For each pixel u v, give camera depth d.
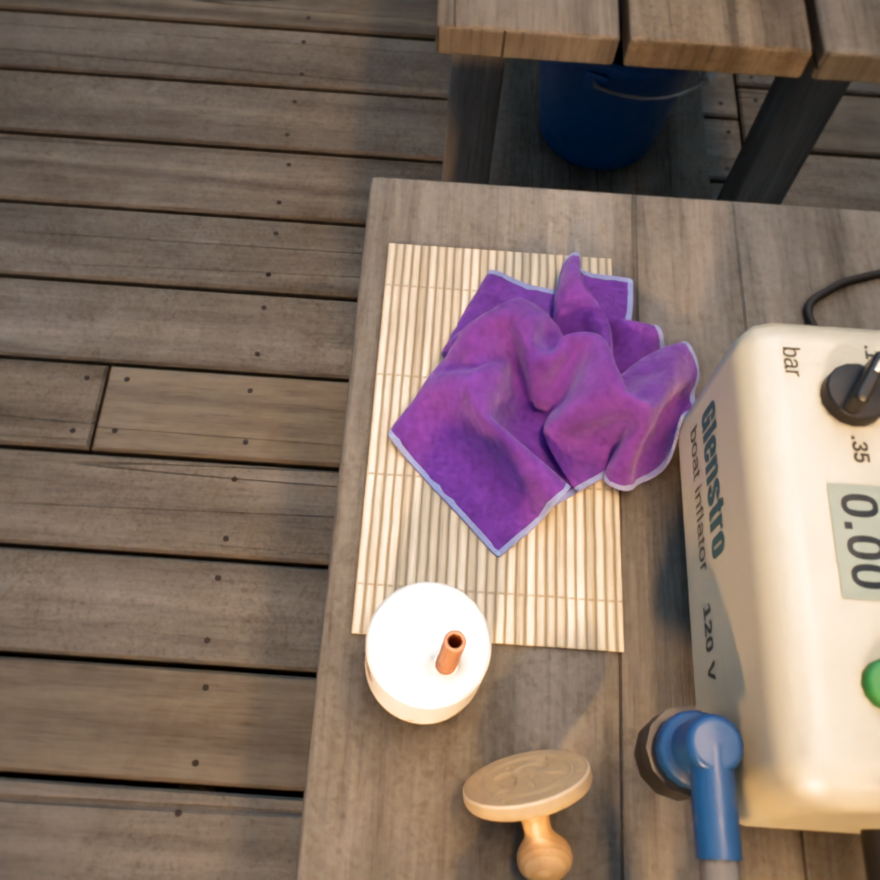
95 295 1.412
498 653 0.570
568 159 1.293
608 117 1.186
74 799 1.103
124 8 1.680
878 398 0.472
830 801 0.406
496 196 0.725
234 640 1.191
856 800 0.405
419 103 1.602
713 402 0.537
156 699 1.156
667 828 0.530
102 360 1.366
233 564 1.235
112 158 1.527
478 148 1.123
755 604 0.454
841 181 1.555
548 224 0.715
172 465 1.293
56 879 1.066
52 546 1.246
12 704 1.148
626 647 0.574
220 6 1.690
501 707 0.556
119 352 1.370
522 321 0.615
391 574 0.588
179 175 1.516
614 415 0.596
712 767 0.424
